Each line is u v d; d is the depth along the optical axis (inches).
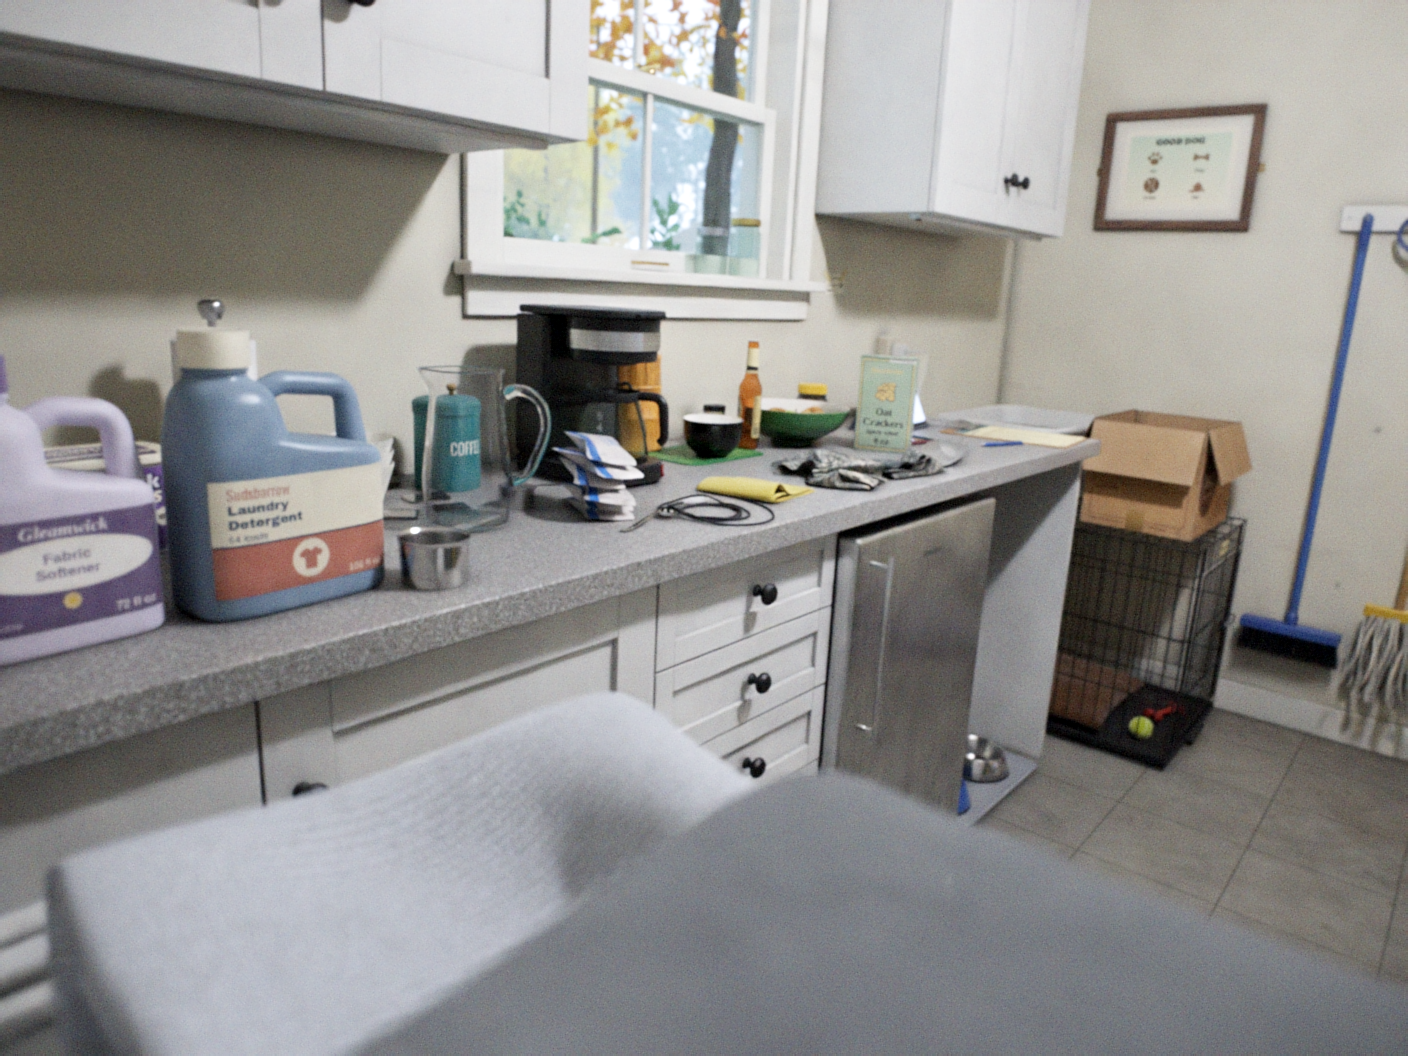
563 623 45.28
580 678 47.30
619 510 53.57
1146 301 119.94
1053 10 96.74
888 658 68.61
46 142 44.78
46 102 44.47
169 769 32.17
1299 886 83.21
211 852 15.86
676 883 10.81
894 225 103.56
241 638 33.92
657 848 11.55
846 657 64.31
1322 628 112.39
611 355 60.06
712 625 54.71
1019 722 105.94
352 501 38.23
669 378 81.47
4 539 29.74
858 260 100.50
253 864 16.03
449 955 15.74
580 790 18.41
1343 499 109.13
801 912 10.40
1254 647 114.66
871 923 10.28
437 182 61.21
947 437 92.80
